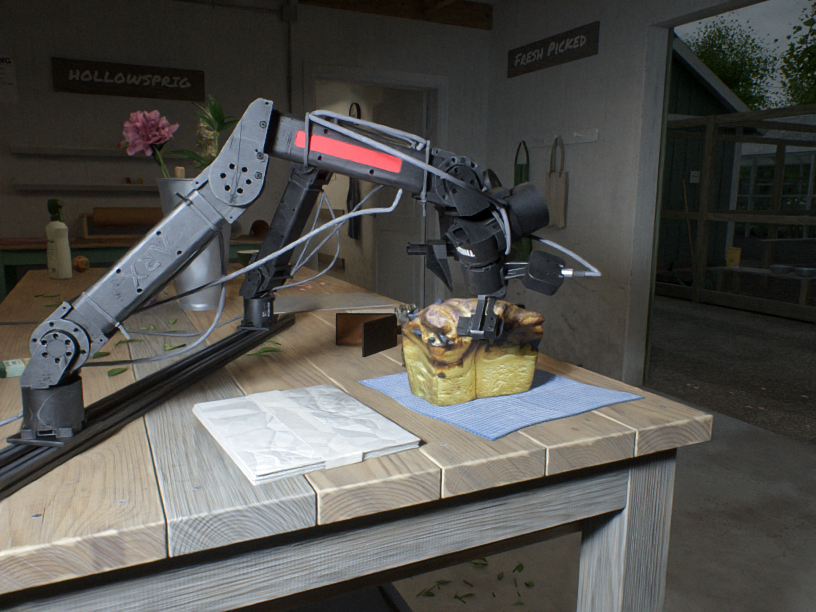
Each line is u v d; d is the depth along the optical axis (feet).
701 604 6.317
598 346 14.071
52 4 12.844
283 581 2.241
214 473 2.263
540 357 3.946
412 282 18.439
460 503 2.518
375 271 20.600
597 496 2.835
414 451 2.478
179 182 5.088
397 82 16.179
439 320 2.893
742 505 8.365
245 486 2.166
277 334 4.502
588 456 2.637
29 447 2.338
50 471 2.264
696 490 8.779
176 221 2.313
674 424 2.831
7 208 13.041
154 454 2.424
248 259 8.134
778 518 8.036
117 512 1.980
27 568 1.786
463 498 2.521
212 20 14.154
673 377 14.289
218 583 2.139
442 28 16.522
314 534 2.265
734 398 12.839
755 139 31.240
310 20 15.063
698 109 35.473
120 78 13.499
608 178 13.490
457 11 16.495
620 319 13.422
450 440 2.593
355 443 2.449
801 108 20.555
